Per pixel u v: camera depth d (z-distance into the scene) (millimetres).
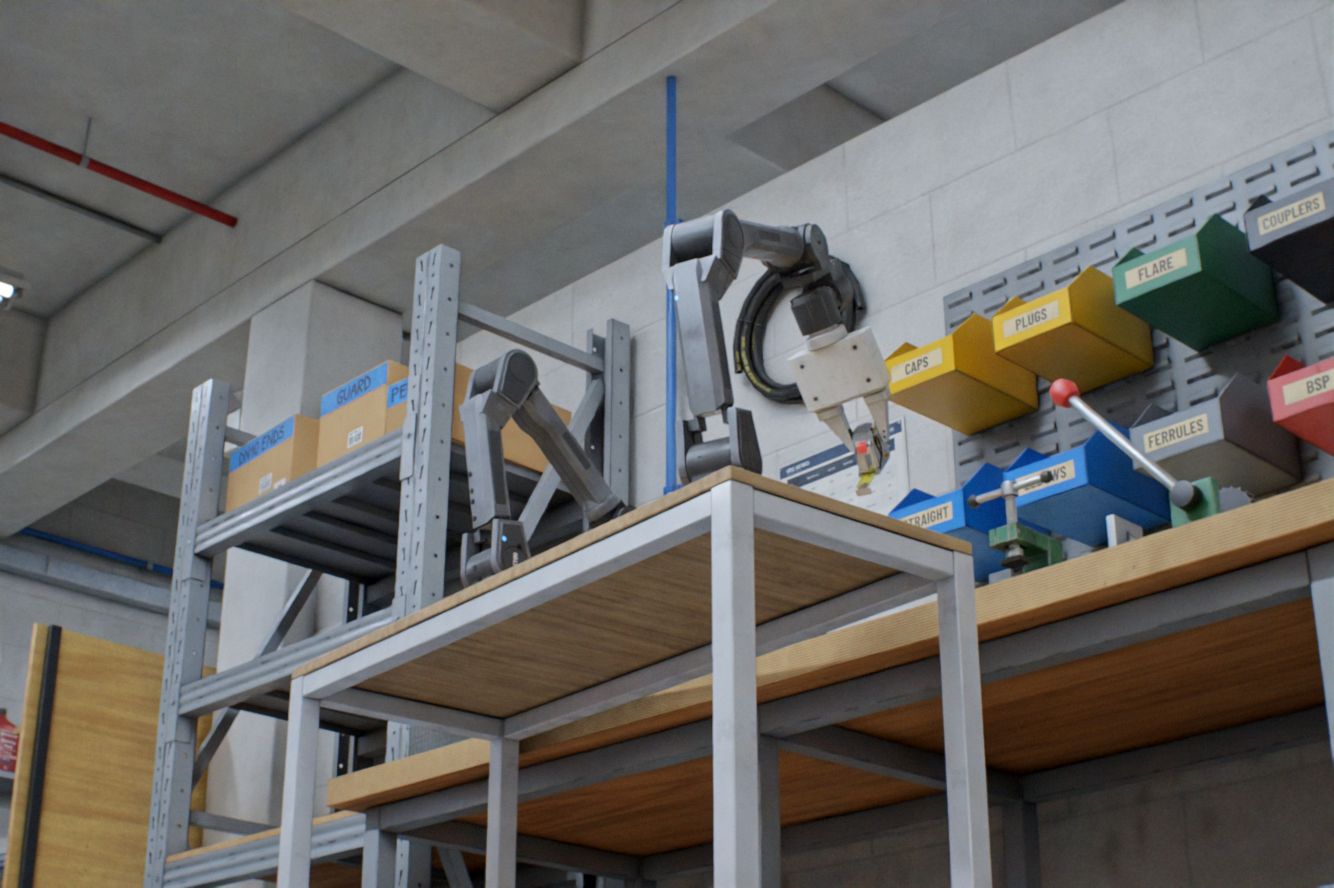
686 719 2573
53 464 6091
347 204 4937
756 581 2197
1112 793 2852
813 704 2427
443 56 4307
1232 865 2666
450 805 2913
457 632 2276
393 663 2393
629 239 5776
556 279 6006
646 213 5635
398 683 2576
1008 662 2221
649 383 3953
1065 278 3199
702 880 3426
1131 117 3211
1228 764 2721
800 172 3799
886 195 3598
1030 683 2425
